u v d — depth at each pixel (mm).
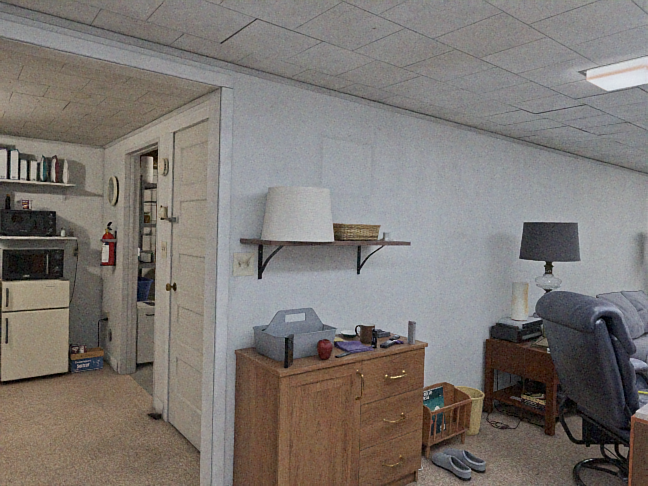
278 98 2412
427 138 3144
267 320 2418
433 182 3198
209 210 2288
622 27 1725
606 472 2667
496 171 3664
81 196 4696
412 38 1877
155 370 3484
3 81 2631
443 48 1971
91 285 4782
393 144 2945
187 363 2996
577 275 4598
